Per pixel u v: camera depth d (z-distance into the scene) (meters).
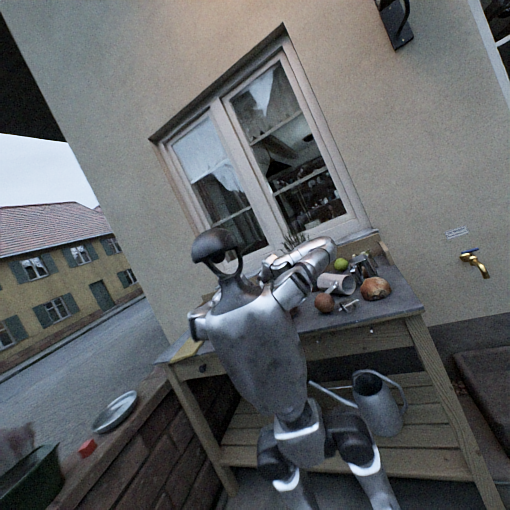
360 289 0.841
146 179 1.737
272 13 1.195
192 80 1.431
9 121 4.627
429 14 0.987
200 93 1.435
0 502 0.695
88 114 1.794
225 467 1.239
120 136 1.732
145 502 0.995
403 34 1.022
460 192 1.088
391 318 0.703
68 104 1.845
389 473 0.864
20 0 1.776
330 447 0.575
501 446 0.955
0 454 0.803
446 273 1.183
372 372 0.999
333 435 0.592
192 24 1.353
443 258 1.173
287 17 1.175
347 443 0.567
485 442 0.989
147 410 1.106
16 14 1.824
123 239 1.974
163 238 1.810
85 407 3.141
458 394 1.217
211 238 0.536
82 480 0.833
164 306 1.982
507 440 0.880
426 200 1.142
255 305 0.533
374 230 1.226
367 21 1.066
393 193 1.186
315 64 1.178
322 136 1.305
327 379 1.574
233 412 1.604
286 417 0.582
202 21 1.329
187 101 1.475
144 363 3.699
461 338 1.226
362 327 0.781
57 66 1.795
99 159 1.861
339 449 0.577
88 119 1.806
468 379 1.071
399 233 1.218
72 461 0.946
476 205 1.078
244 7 1.235
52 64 1.809
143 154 1.694
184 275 1.820
